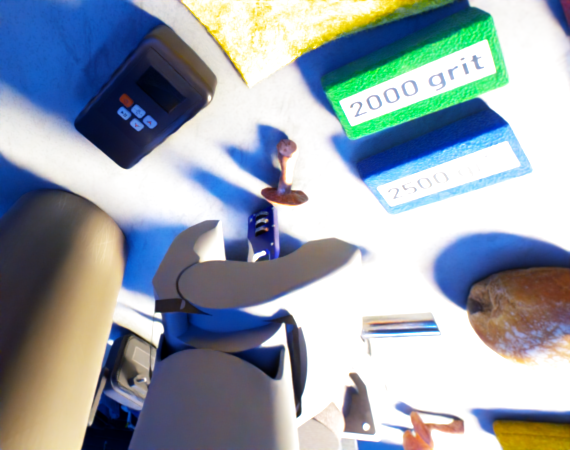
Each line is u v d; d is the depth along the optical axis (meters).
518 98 0.205
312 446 0.329
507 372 0.350
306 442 0.327
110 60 0.271
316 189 0.286
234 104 0.262
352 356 0.193
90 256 0.332
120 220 0.390
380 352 0.393
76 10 0.255
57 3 0.256
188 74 0.226
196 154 0.302
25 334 0.248
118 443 3.105
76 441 0.244
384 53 0.201
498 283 0.273
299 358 0.158
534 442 0.370
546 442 0.365
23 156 0.374
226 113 0.269
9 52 0.296
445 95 0.196
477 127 0.206
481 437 0.437
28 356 0.239
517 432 0.382
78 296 0.295
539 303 0.247
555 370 0.247
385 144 0.246
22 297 0.269
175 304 0.159
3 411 0.210
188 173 0.318
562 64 0.189
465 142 0.208
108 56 0.270
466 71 0.186
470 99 0.213
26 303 0.266
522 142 0.219
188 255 0.201
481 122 0.207
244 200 0.317
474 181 0.221
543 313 0.244
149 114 0.253
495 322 0.271
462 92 0.193
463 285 0.301
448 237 0.276
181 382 0.130
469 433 0.439
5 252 0.307
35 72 0.301
